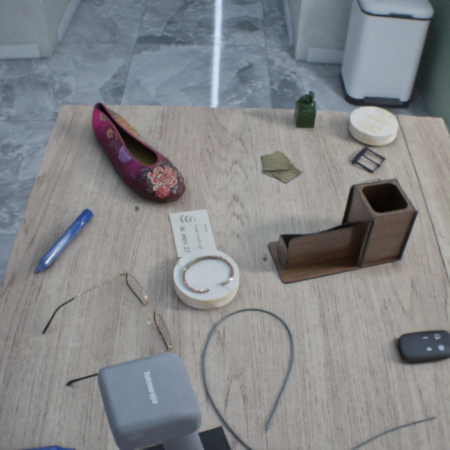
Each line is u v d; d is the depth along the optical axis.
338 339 0.729
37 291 0.761
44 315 0.736
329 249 0.794
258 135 1.005
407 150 0.996
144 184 0.870
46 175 0.918
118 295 0.764
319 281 0.792
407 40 2.134
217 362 0.701
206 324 0.738
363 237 0.781
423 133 1.032
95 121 0.959
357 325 0.744
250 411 0.657
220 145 0.982
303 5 2.390
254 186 0.916
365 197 0.808
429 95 2.342
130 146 0.955
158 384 0.470
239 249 0.827
